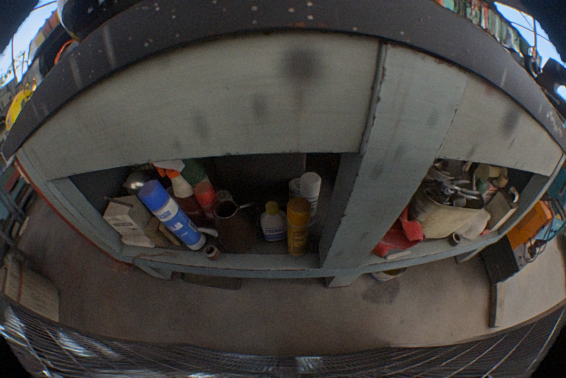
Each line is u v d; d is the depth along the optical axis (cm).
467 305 58.1
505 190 44.1
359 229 34.2
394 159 21.2
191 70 14.0
